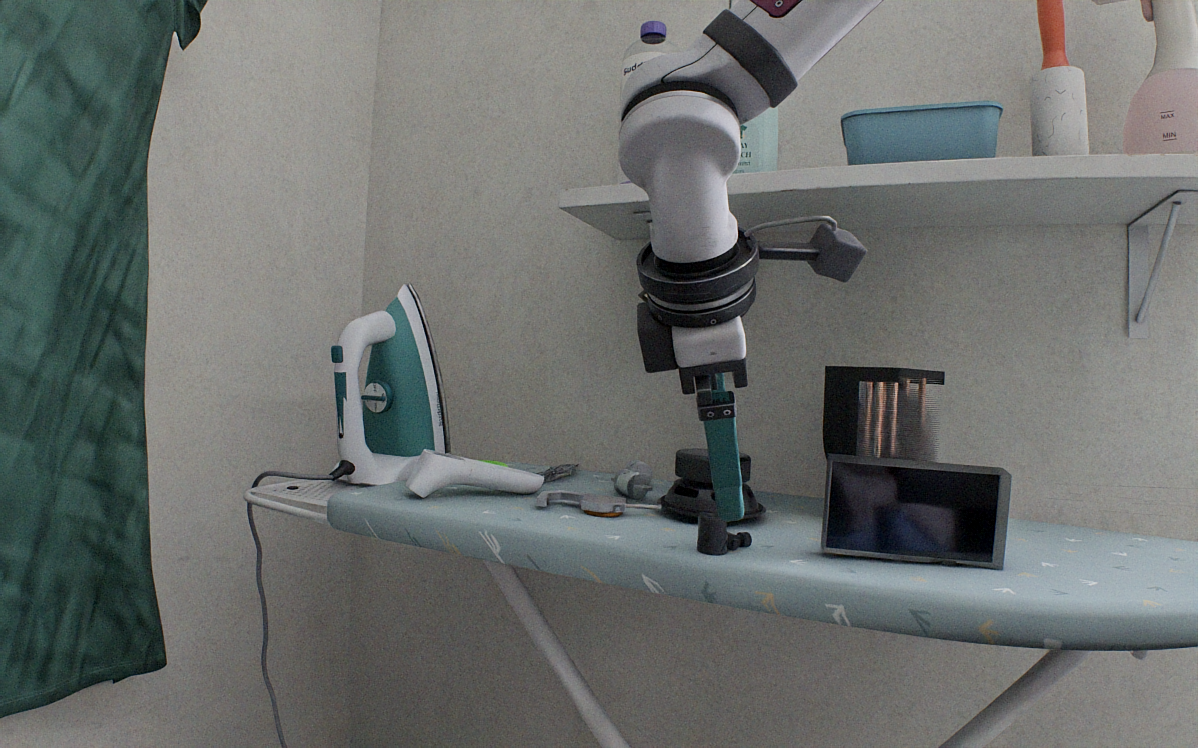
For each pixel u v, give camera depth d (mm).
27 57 564
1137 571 454
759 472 833
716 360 368
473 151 1043
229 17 867
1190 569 449
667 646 879
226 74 871
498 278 1015
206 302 867
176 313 827
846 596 439
